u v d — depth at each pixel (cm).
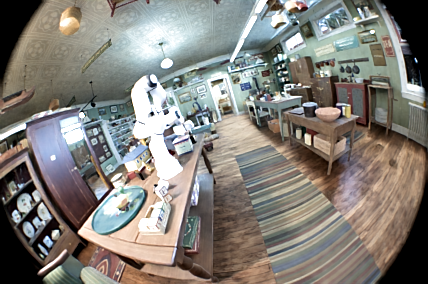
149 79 72.6
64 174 88.9
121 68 276.5
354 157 97.7
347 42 107.5
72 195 91.9
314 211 78.8
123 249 28.5
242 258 69.7
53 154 75.7
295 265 45.9
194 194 123.7
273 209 104.6
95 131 377.8
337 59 168.4
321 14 123.5
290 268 45.7
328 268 27.6
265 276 48.5
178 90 594.6
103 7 59.1
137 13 114.0
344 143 97.7
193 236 77.7
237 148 269.4
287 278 39.4
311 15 154.6
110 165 423.9
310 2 109.4
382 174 45.0
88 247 78.3
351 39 90.9
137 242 32.5
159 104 95.3
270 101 229.3
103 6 57.4
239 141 302.3
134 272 61.7
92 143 352.0
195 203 120.3
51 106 99.5
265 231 86.0
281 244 68.0
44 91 87.1
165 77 565.4
